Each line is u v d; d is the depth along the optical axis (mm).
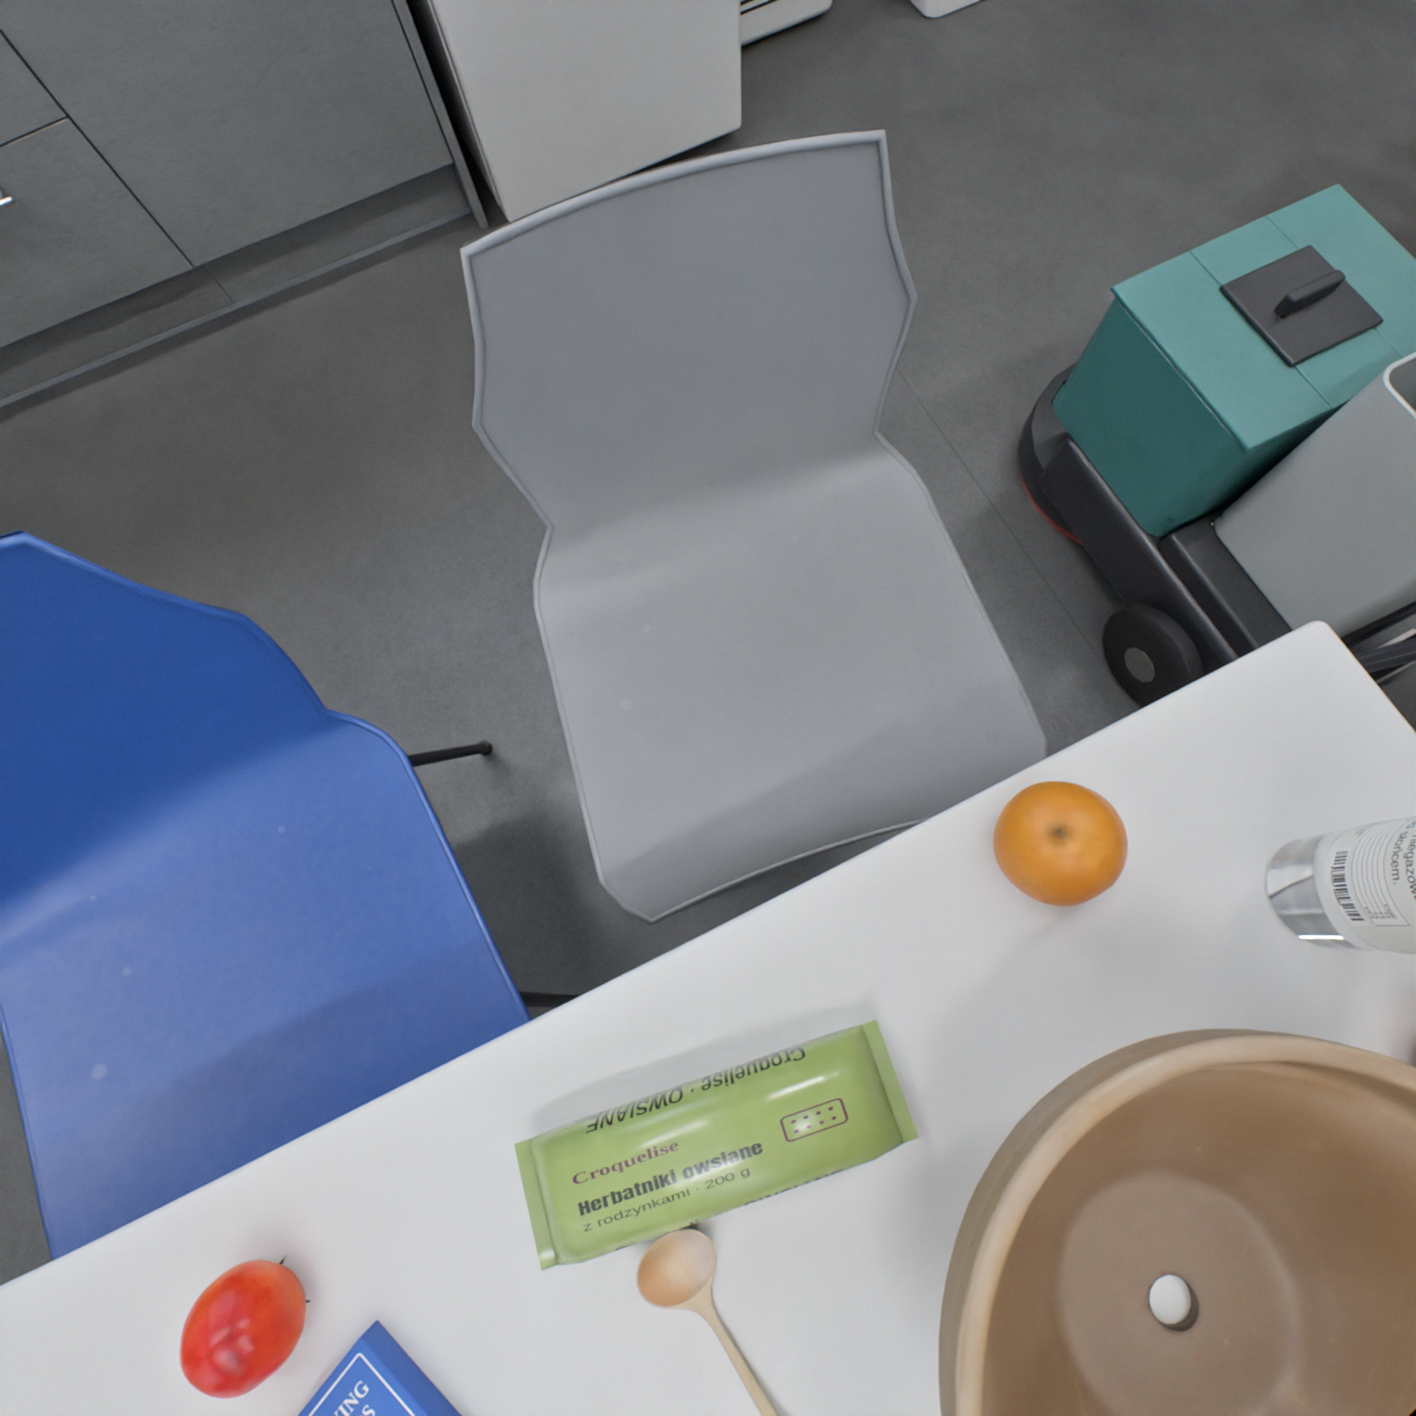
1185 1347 373
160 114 1202
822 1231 405
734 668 812
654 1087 430
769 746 780
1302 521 915
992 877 453
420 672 1317
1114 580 1190
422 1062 703
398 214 1564
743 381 748
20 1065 710
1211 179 1536
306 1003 734
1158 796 462
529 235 557
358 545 1399
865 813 758
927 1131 416
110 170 1236
